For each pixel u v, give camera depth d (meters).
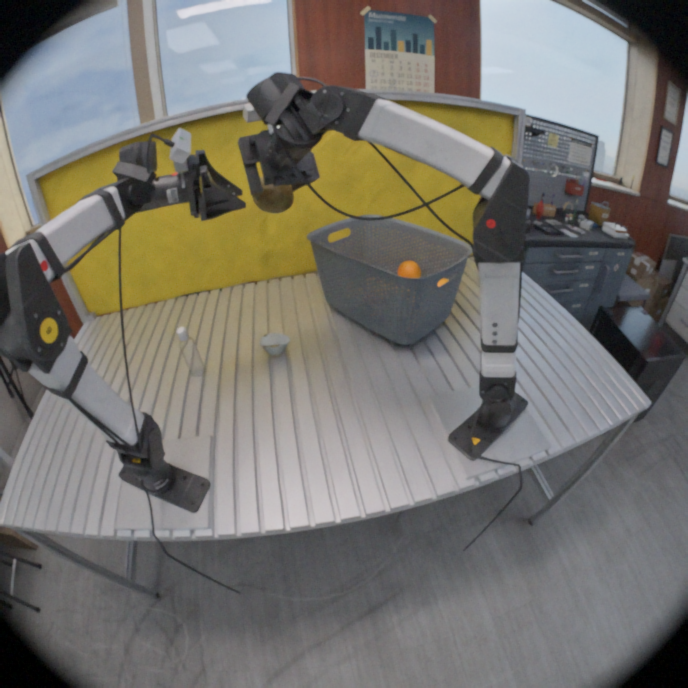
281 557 1.107
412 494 0.508
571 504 1.148
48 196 0.683
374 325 0.794
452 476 0.536
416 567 1.054
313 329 0.860
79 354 0.313
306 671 0.749
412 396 0.674
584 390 0.648
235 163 0.822
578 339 0.786
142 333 0.902
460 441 0.558
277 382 0.720
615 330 1.287
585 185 1.544
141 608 0.864
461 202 1.032
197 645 0.788
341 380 0.718
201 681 0.674
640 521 0.980
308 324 0.878
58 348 0.263
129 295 0.990
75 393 0.307
